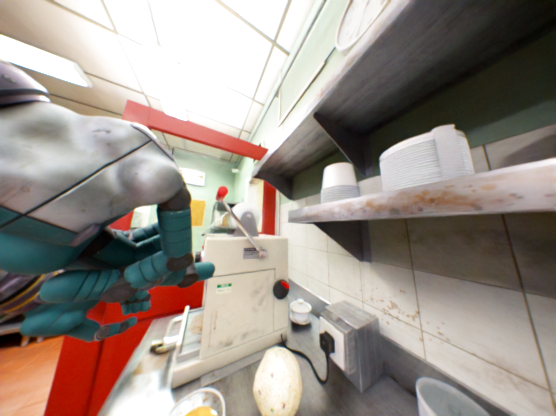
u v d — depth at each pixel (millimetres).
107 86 1598
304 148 624
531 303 241
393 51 281
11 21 1100
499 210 121
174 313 756
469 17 234
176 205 132
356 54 271
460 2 219
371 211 215
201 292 823
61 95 1725
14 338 1533
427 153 220
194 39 1179
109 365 615
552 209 103
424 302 354
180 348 385
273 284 513
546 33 250
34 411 943
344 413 309
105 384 602
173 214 133
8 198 72
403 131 432
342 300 553
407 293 384
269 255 522
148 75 1470
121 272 144
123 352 640
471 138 316
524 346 242
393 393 350
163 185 115
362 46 261
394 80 334
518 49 273
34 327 295
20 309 284
